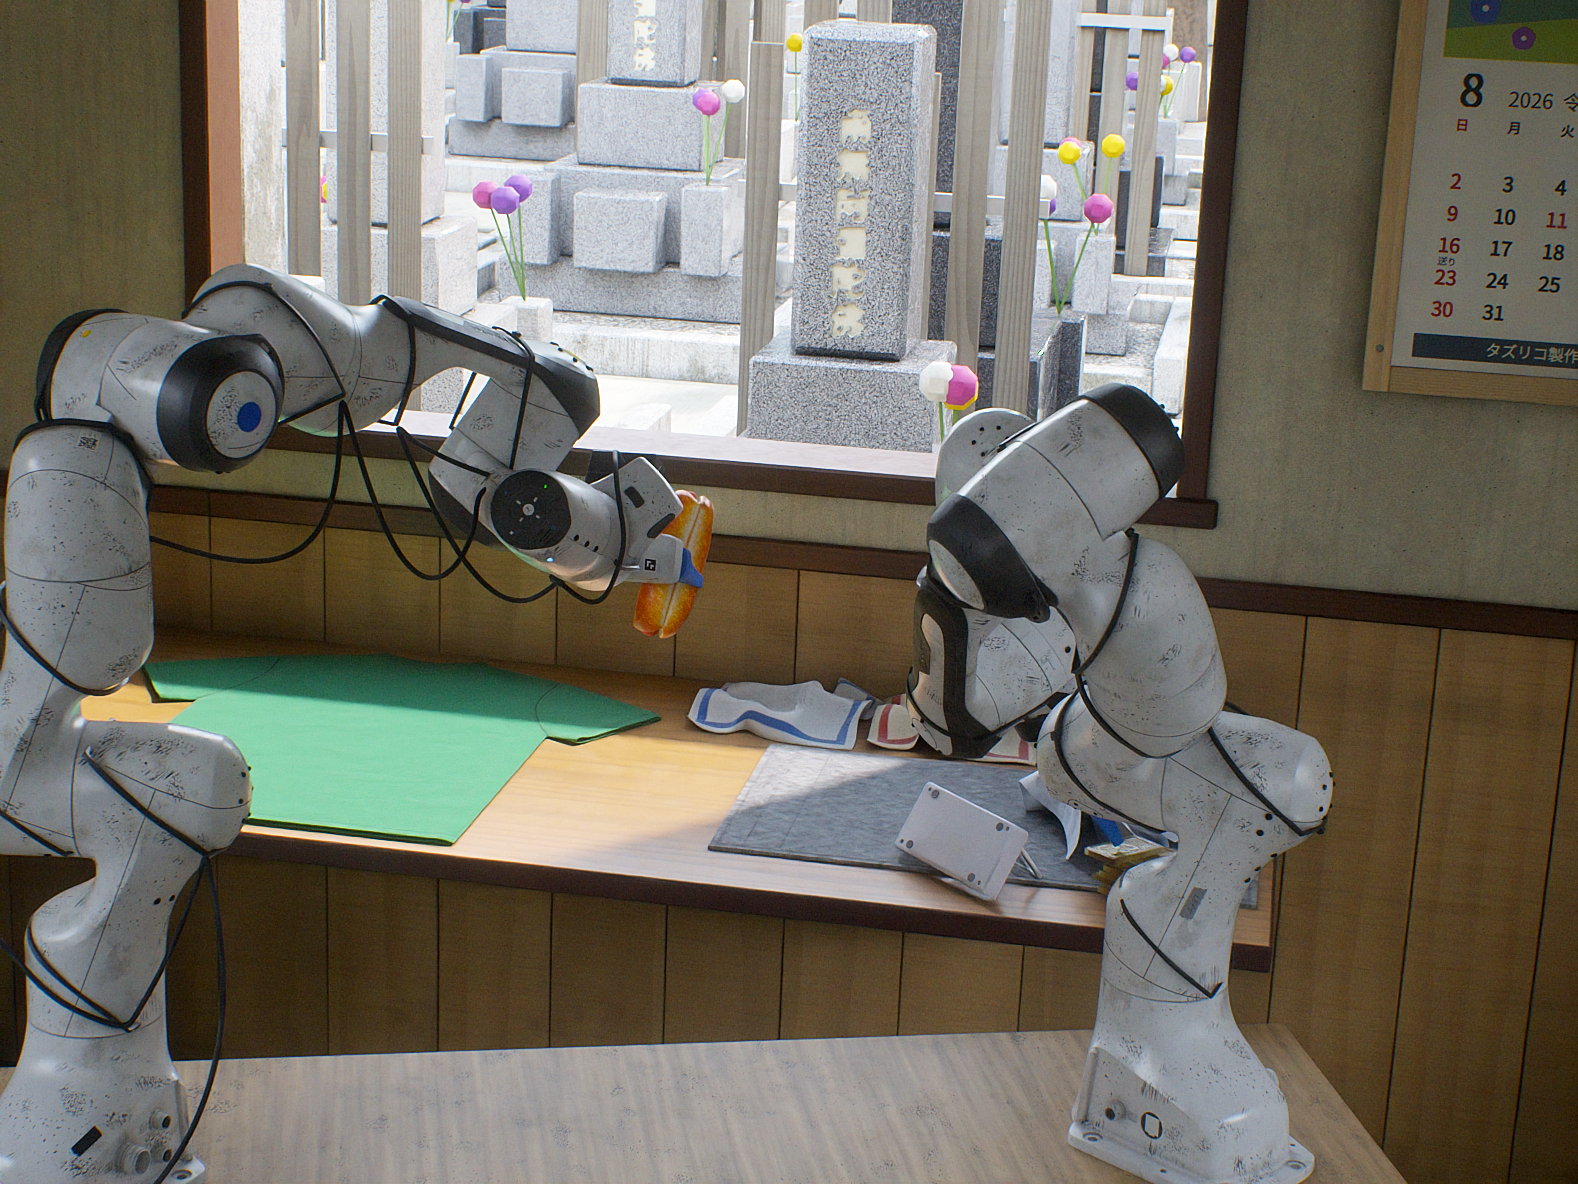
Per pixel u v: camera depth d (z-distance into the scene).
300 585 3.413
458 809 2.856
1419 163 2.995
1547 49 2.938
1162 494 2.098
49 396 2.102
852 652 3.296
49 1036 2.162
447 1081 2.414
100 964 2.140
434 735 3.081
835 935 3.401
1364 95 3.010
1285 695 3.207
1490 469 3.093
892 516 3.244
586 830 2.826
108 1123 2.145
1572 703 3.144
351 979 3.550
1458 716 3.174
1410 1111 3.316
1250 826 2.236
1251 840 2.243
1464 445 3.091
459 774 2.961
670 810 2.893
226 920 3.562
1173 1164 2.295
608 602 3.340
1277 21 3.006
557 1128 2.337
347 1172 2.247
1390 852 3.234
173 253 3.330
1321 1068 3.324
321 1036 3.581
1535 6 2.928
